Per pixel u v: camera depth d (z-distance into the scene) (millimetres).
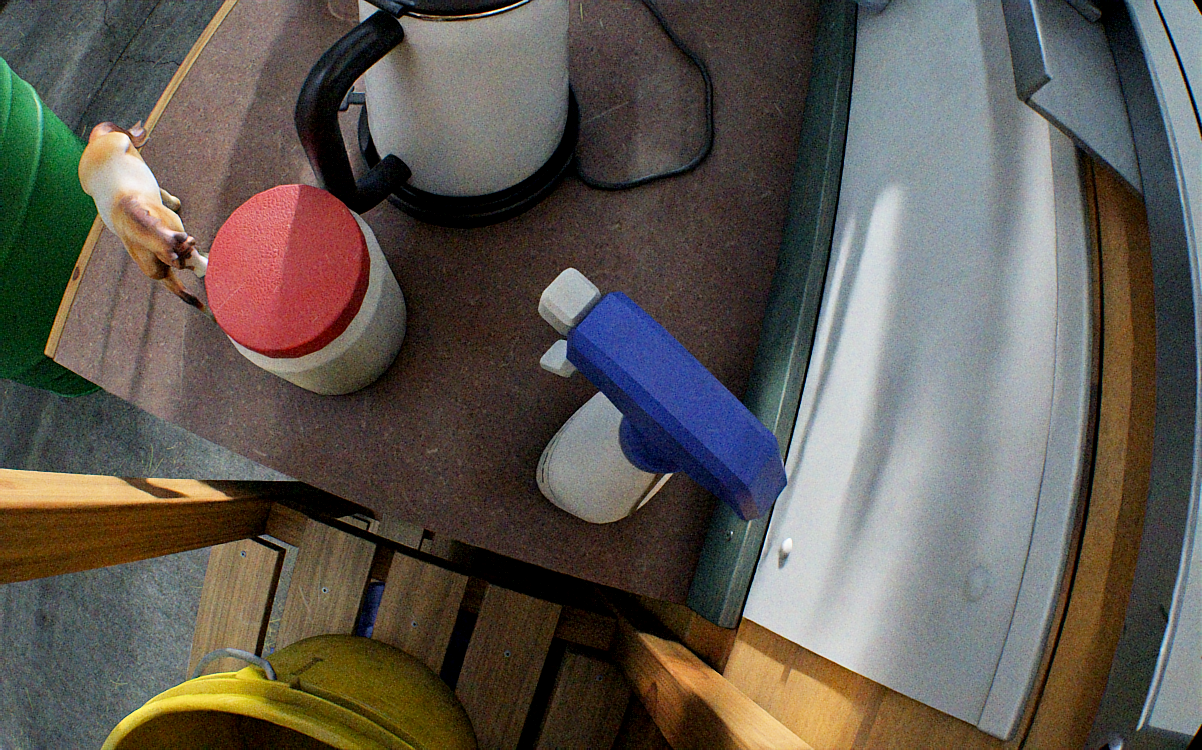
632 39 525
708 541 446
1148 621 96
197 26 1396
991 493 196
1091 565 137
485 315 462
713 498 463
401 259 460
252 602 442
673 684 332
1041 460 174
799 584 320
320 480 423
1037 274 200
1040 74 119
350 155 468
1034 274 202
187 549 330
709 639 418
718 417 195
